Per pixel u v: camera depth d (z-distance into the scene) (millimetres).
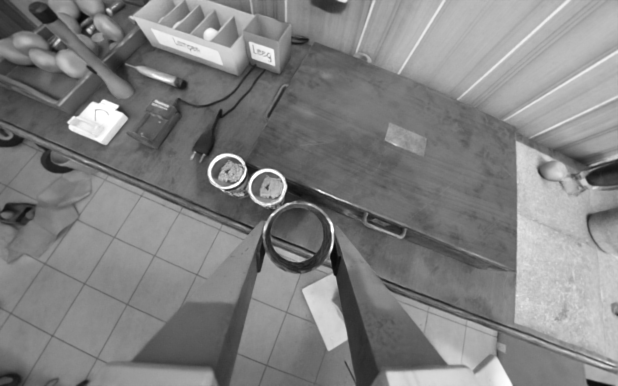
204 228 1160
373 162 310
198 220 1169
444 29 353
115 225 1104
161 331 57
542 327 326
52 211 1042
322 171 295
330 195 285
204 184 336
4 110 334
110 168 328
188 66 409
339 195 287
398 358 56
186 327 59
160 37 383
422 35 376
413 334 64
